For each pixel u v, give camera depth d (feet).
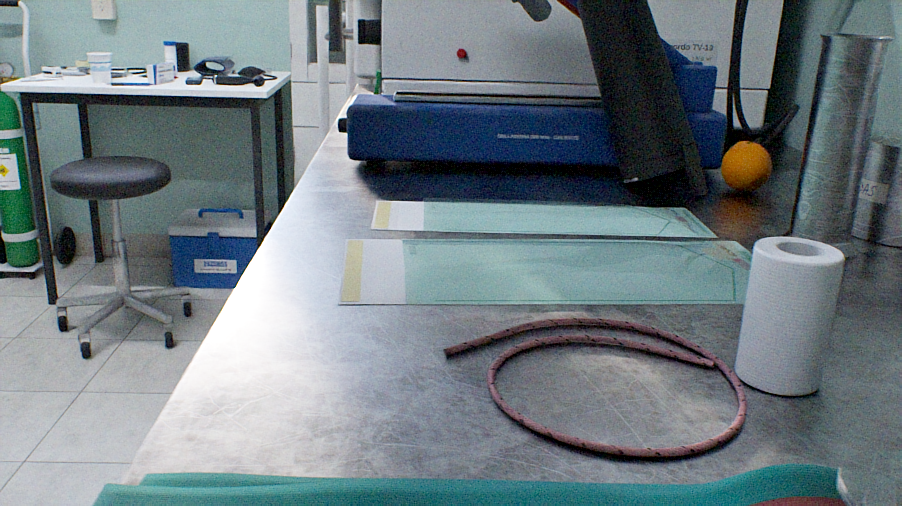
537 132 2.913
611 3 2.636
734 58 3.006
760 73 3.403
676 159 2.645
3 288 9.508
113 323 8.684
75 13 9.652
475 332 1.611
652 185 2.807
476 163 2.962
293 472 1.144
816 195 2.093
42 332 8.418
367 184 2.698
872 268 2.051
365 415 1.297
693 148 2.668
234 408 1.305
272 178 10.365
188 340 8.351
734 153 2.710
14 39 9.731
